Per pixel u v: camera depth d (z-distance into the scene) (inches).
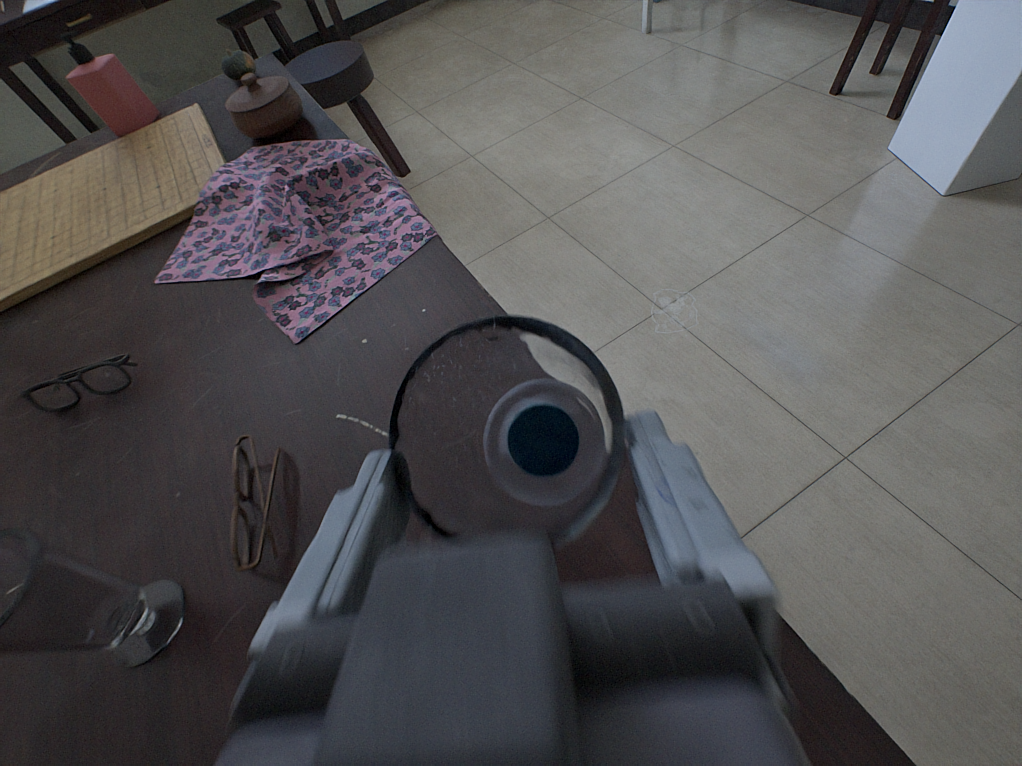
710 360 51.14
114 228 31.20
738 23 91.49
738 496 42.75
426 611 2.84
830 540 39.39
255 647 4.30
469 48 109.33
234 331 24.09
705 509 4.75
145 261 29.50
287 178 31.45
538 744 2.11
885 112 68.45
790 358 49.43
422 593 2.97
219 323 24.69
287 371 21.78
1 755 14.82
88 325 26.85
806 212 60.51
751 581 3.90
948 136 55.20
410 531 16.34
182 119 39.53
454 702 2.34
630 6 105.25
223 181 31.57
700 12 97.13
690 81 83.18
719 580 3.61
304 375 21.43
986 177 56.14
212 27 113.66
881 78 73.12
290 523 17.40
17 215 35.21
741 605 3.89
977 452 40.98
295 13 119.93
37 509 20.07
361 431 19.10
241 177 32.20
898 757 10.99
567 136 80.94
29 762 14.55
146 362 24.06
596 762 2.70
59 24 84.21
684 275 58.55
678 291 57.32
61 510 19.79
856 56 68.49
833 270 54.64
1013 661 33.07
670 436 47.18
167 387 22.73
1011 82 47.42
